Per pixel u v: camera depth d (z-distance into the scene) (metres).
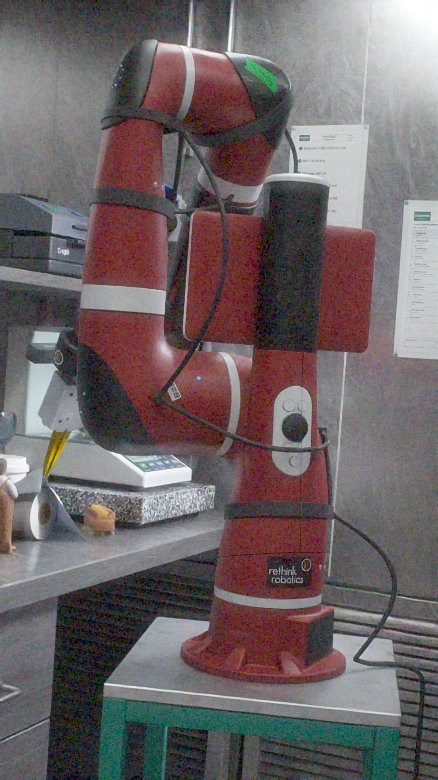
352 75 2.366
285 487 1.378
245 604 1.374
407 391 2.316
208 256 1.399
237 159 1.489
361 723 1.252
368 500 2.351
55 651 2.677
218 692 1.283
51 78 2.650
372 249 1.481
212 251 1.400
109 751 1.288
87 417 1.405
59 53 2.669
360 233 1.473
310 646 1.374
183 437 1.414
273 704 1.264
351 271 1.468
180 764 2.535
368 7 2.351
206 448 1.440
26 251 2.199
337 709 1.255
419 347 2.302
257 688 1.309
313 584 1.392
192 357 1.434
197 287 1.397
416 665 2.310
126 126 1.375
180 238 1.585
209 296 1.402
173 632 1.543
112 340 1.379
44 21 2.606
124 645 2.597
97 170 1.409
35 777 1.737
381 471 2.339
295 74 2.419
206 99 1.408
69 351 1.756
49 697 1.757
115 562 1.854
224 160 1.496
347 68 2.371
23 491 1.908
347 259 1.465
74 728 2.652
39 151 2.629
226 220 1.346
